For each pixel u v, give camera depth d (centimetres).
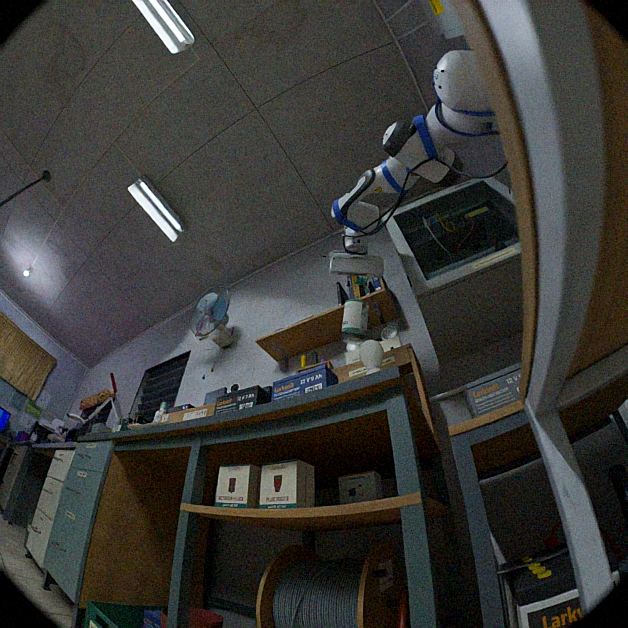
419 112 168.3
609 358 17.3
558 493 14.2
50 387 312.6
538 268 11.3
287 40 134.0
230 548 96.2
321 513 38.8
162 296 288.4
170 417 145.9
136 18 105.5
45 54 101.0
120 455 82.3
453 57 25.7
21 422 244.7
